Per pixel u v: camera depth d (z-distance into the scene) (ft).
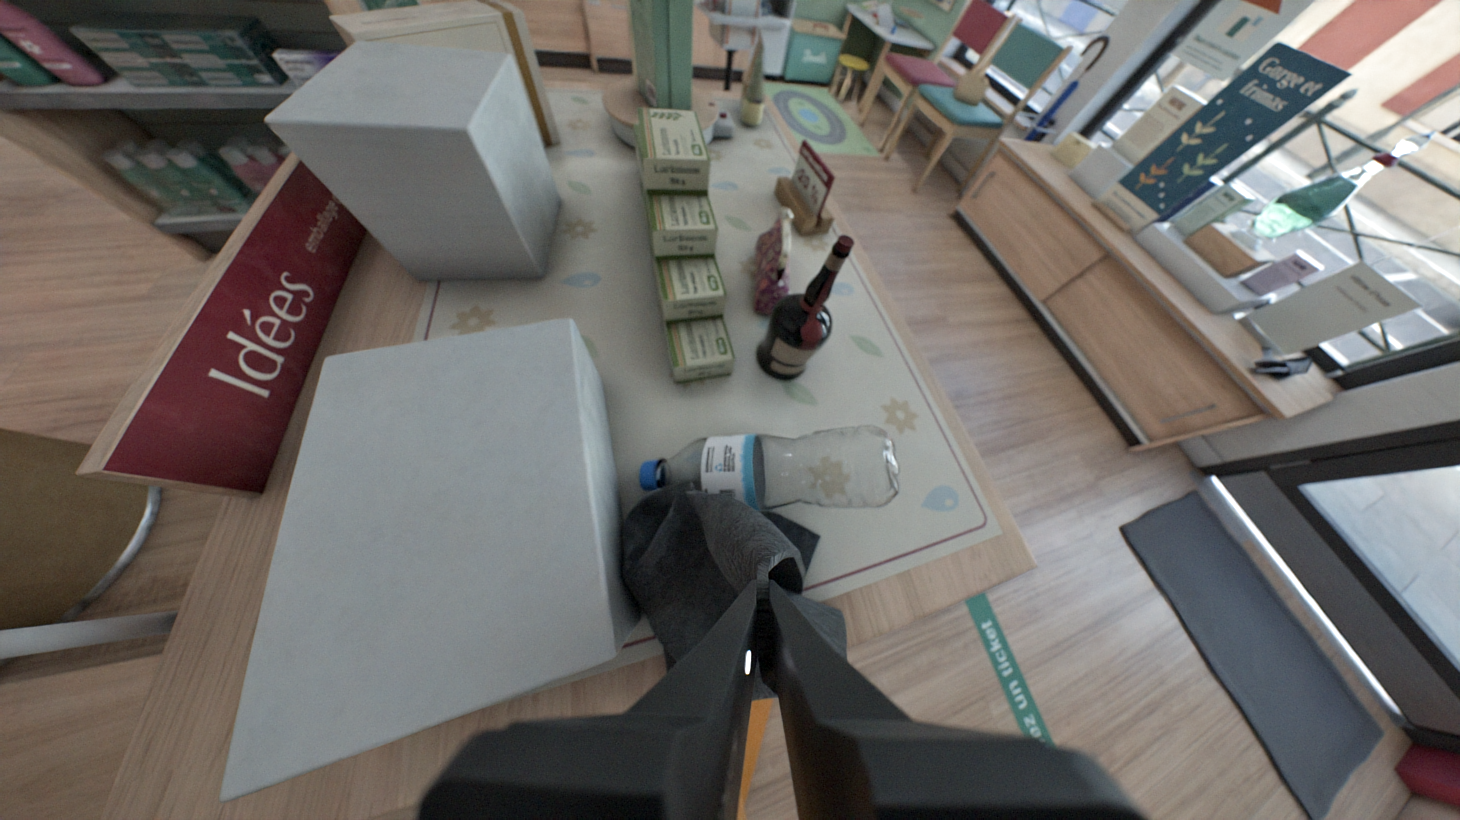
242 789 0.367
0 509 1.860
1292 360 3.379
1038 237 5.291
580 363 0.762
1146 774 2.771
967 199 6.381
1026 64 5.664
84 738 1.289
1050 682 3.028
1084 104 5.274
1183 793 2.738
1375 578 3.386
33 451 2.096
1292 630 3.635
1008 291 5.929
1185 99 3.988
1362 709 3.293
